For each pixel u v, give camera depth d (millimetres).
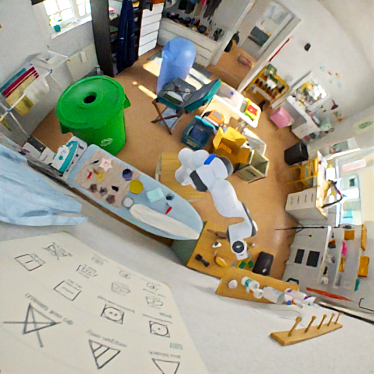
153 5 1396
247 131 2385
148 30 1875
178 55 1437
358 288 928
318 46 1463
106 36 1279
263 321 430
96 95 1055
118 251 653
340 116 2266
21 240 212
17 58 654
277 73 2452
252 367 159
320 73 1877
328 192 2046
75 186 864
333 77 1758
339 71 1578
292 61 2029
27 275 149
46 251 261
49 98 1440
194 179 642
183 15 2002
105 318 190
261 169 2210
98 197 905
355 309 757
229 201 617
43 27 665
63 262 277
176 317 313
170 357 156
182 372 127
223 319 387
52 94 1450
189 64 1629
